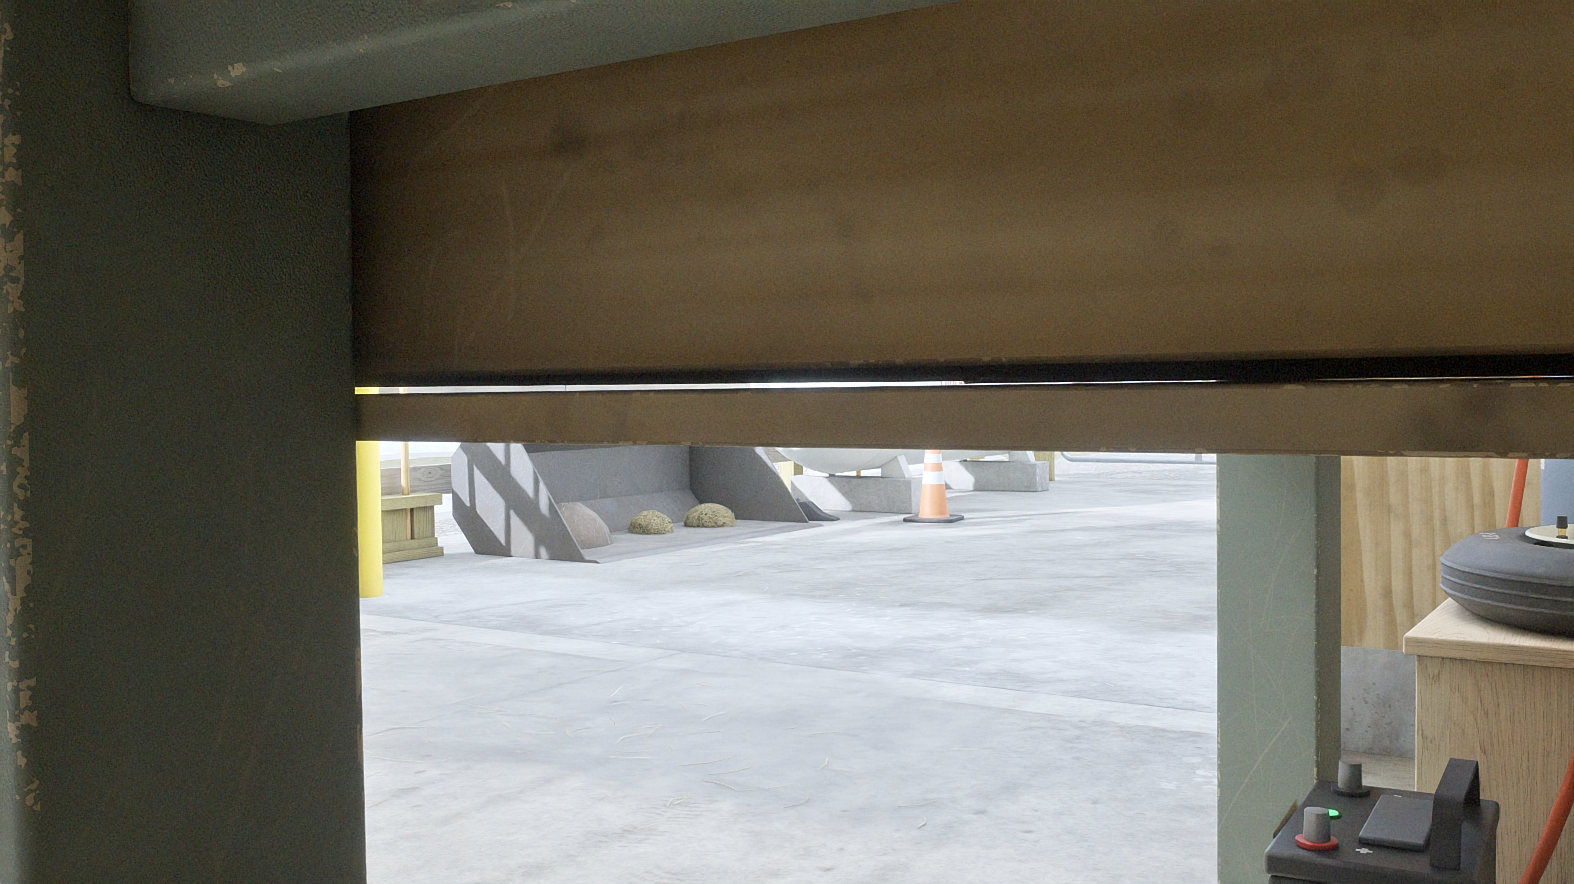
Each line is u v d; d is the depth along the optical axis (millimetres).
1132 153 253
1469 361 313
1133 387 246
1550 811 1309
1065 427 253
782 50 293
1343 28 232
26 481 285
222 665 322
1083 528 6855
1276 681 1229
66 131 291
